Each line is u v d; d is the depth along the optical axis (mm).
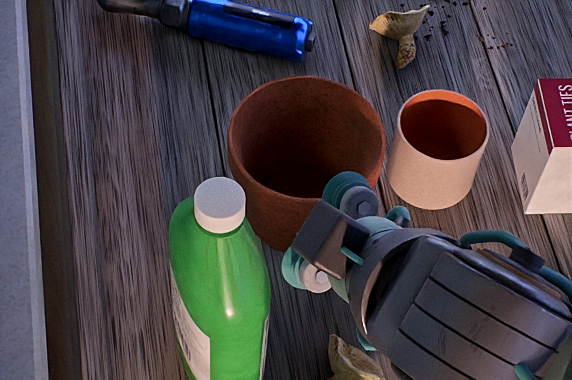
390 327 545
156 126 1037
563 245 988
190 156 1020
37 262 790
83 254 879
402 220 614
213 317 759
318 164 1003
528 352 484
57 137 1627
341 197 668
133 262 959
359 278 561
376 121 914
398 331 516
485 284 483
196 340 806
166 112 1046
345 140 961
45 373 757
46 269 1146
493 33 1118
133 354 913
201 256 748
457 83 1081
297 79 933
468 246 558
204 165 1016
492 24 1124
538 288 490
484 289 483
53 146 1503
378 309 551
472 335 483
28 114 854
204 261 747
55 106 1661
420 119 1005
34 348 736
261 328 783
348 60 1098
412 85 1077
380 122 912
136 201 992
